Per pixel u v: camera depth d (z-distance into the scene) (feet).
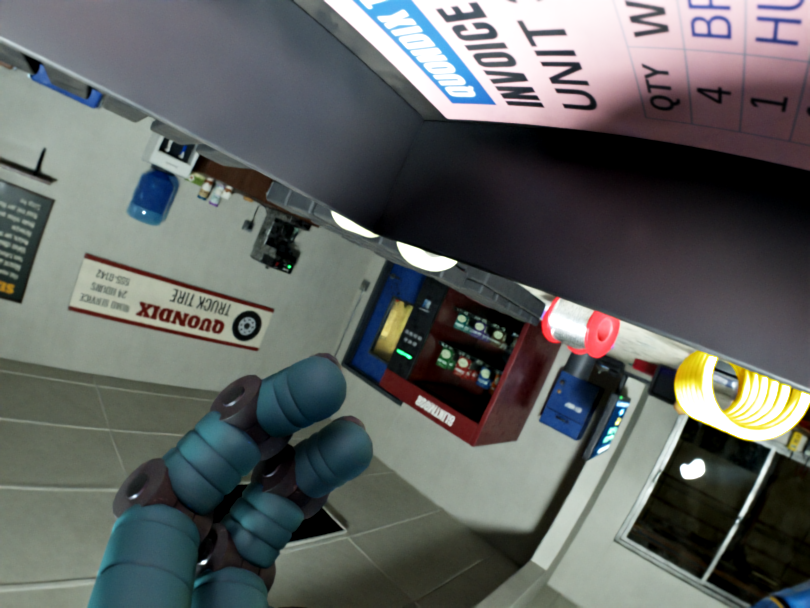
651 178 0.355
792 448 6.097
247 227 11.213
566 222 0.404
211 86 0.356
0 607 3.089
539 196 0.430
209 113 0.365
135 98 0.313
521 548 9.411
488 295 1.782
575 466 9.213
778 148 0.232
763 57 0.173
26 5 0.222
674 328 0.316
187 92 0.343
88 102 7.221
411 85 0.482
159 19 0.299
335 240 13.778
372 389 13.763
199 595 0.224
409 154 0.569
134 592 0.169
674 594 6.905
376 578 7.034
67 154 7.511
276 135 0.424
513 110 0.394
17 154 6.750
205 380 11.943
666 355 1.937
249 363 12.917
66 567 4.154
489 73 0.347
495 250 0.449
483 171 0.484
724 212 0.305
